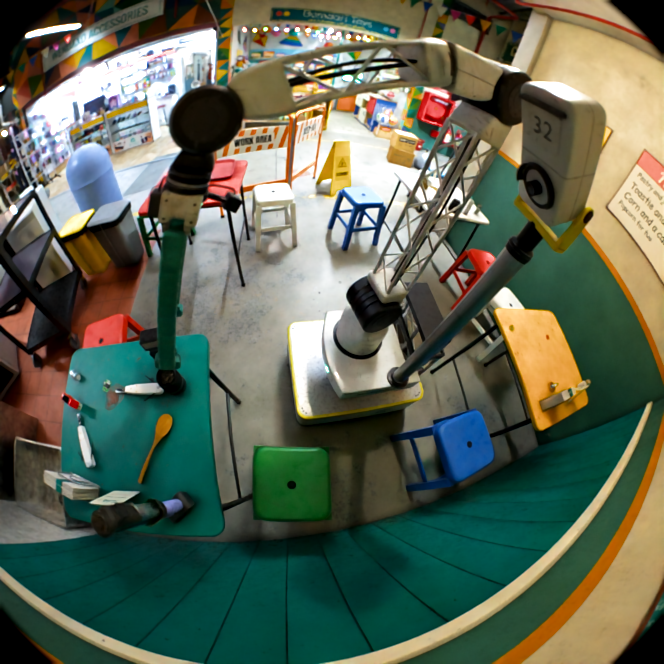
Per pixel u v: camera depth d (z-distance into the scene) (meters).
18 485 0.414
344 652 0.184
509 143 1.337
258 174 2.619
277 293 1.734
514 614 0.155
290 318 1.648
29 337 0.940
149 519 0.289
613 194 0.666
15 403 0.800
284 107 0.207
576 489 0.469
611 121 0.416
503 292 1.520
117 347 0.634
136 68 2.248
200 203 0.265
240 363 1.434
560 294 1.267
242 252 1.887
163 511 0.327
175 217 0.264
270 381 1.413
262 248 1.941
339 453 1.271
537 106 0.138
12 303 0.613
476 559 0.412
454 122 0.335
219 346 1.462
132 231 1.485
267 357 1.484
